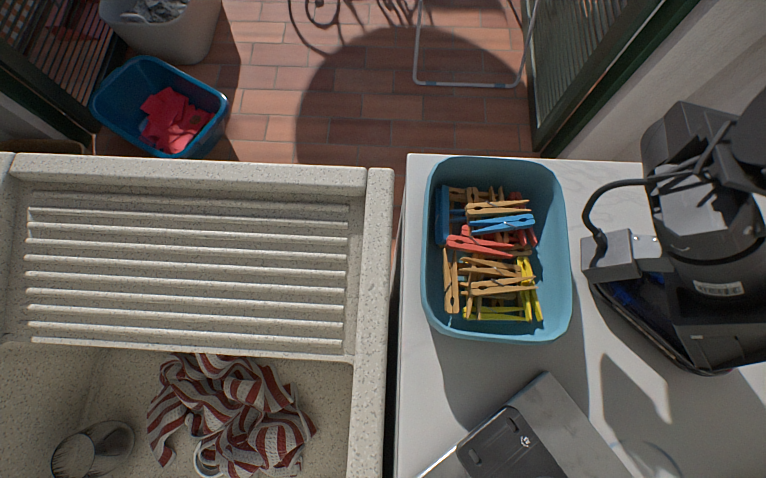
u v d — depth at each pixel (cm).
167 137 148.7
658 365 37.6
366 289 44.8
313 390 67.7
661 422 35.8
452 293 37.2
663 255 29.2
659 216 26.0
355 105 158.0
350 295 50.8
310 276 50.7
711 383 36.9
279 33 172.8
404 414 36.5
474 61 164.9
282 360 69.6
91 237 52.6
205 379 67.7
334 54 167.8
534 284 37.8
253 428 62.7
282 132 154.1
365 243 46.9
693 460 34.7
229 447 60.3
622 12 93.2
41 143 134.4
